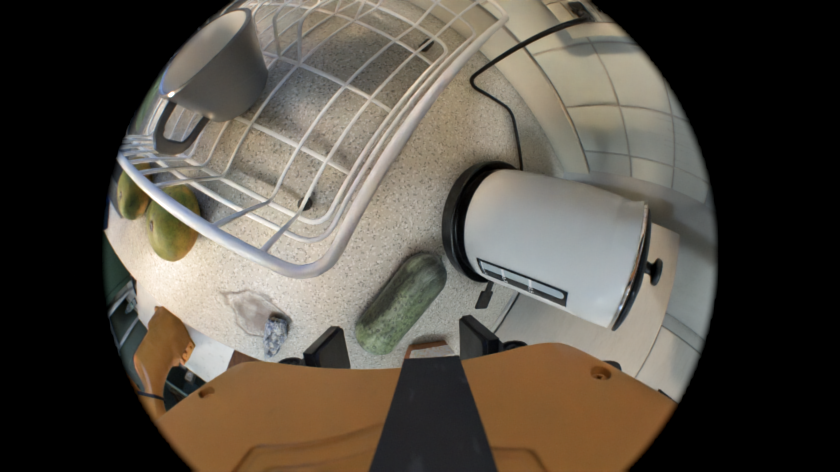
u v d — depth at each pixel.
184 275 0.117
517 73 0.180
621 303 0.073
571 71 0.111
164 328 0.145
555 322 0.290
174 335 0.173
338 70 0.132
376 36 0.124
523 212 0.149
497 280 0.208
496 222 0.174
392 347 0.204
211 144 0.100
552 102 0.191
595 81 0.092
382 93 0.160
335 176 0.174
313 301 0.202
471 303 0.311
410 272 0.203
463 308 0.306
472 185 0.215
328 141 0.159
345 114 0.155
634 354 0.120
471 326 0.090
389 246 0.221
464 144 0.217
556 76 0.141
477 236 0.198
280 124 0.132
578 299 0.110
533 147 0.270
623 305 0.071
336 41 0.112
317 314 0.209
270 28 0.060
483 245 0.193
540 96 0.197
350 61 0.131
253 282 0.166
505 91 0.213
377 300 0.213
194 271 0.125
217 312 0.149
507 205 0.165
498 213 0.172
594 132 0.181
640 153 0.115
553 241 0.124
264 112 0.118
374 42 0.128
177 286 0.111
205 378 0.267
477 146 0.225
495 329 0.402
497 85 0.205
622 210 0.074
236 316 0.163
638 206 0.058
